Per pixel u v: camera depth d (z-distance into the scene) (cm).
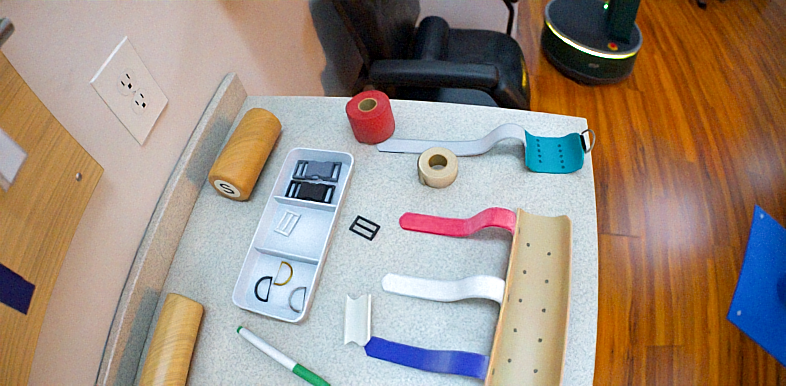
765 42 188.8
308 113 63.3
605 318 121.6
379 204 52.9
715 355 103.5
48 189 30.2
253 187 55.6
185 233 54.5
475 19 167.1
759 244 119.1
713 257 123.4
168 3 45.8
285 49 83.1
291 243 51.1
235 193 53.9
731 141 149.6
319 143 59.7
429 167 51.9
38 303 28.5
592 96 173.8
